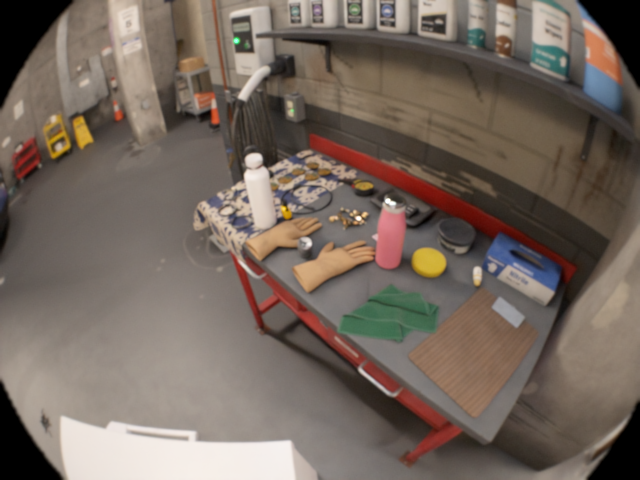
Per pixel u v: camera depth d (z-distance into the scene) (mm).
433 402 594
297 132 1475
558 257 771
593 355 569
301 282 859
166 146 3802
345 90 1108
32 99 3576
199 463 536
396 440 1251
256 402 1429
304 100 1309
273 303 1682
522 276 755
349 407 1399
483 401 571
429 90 857
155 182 3087
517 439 984
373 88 1011
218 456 554
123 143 4210
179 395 1436
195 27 3926
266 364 1591
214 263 2154
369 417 1352
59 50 3318
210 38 1570
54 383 1347
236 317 1819
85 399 1324
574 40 409
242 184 1239
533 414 852
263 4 1111
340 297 818
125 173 3364
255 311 1605
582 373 617
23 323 1670
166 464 521
